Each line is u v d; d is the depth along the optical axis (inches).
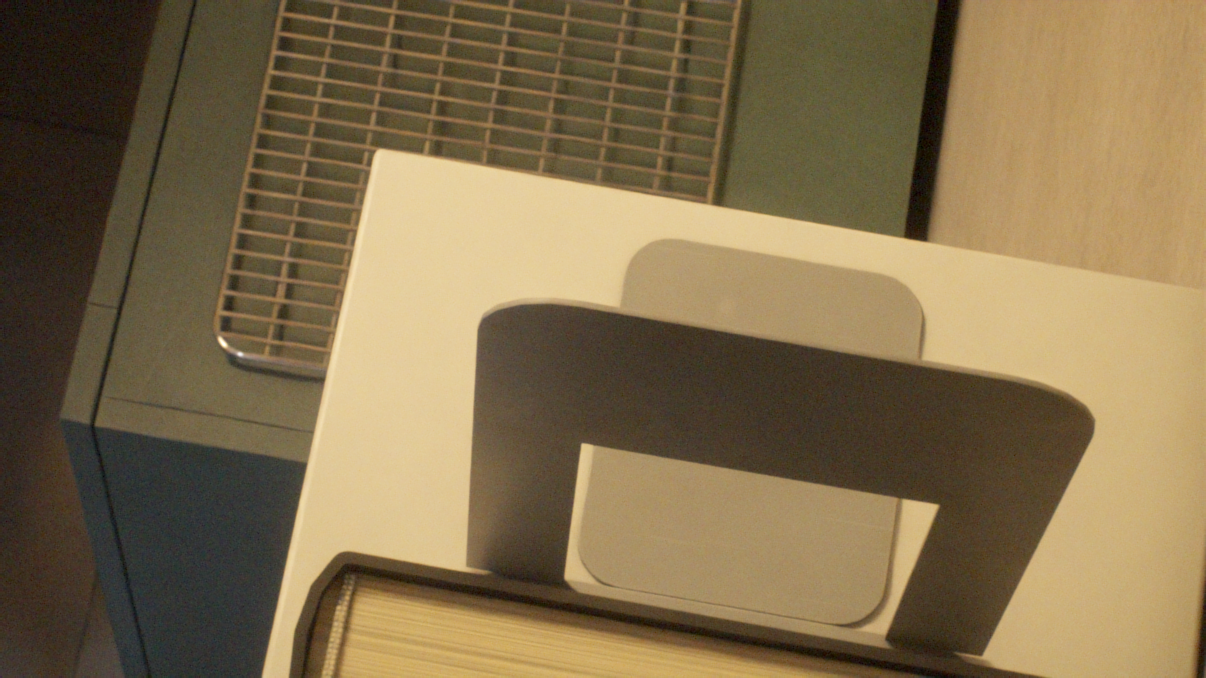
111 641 106.22
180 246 74.64
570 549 32.25
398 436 32.62
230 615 83.28
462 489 32.44
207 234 74.78
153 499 76.51
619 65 76.18
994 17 69.22
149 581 81.90
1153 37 43.88
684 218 33.69
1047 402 26.34
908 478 28.23
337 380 32.81
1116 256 43.80
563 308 26.22
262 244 74.76
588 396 27.75
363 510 32.30
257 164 75.52
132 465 74.71
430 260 33.37
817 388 26.83
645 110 75.78
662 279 33.35
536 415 28.31
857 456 27.97
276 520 76.44
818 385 26.77
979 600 30.59
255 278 74.43
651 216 33.68
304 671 22.15
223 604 82.58
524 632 22.32
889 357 26.12
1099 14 50.47
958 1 80.28
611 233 33.58
